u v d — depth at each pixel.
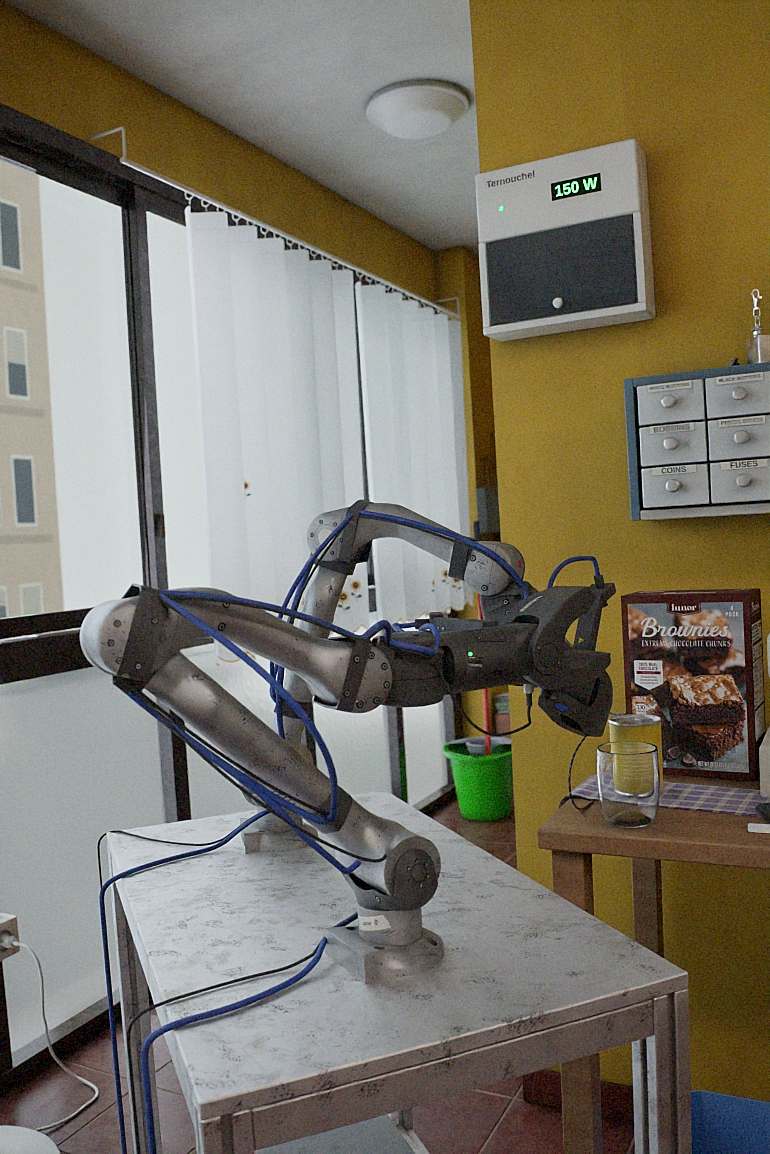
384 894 0.972
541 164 1.678
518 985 0.876
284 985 0.892
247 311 2.723
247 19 2.270
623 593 1.743
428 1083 0.784
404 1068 0.778
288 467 2.867
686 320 1.662
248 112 2.777
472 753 4.029
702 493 1.496
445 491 3.974
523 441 1.814
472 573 1.193
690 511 1.524
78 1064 2.111
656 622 1.463
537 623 1.048
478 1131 1.791
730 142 1.609
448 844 1.302
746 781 1.401
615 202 1.622
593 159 1.635
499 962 0.927
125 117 2.472
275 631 0.877
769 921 1.654
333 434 3.118
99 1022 2.253
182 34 2.319
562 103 1.739
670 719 1.461
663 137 1.660
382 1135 1.404
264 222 3.046
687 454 1.503
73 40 2.307
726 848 1.131
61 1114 1.912
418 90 2.646
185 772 2.598
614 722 1.359
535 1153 1.712
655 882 1.635
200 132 2.759
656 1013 0.866
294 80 2.597
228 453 2.607
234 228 2.714
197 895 1.158
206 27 2.294
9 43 2.126
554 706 1.280
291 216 3.192
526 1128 1.790
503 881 1.149
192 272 2.535
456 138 3.050
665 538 1.702
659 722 1.353
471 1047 0.796
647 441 1.531
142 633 0.794
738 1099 1.437
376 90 2.686
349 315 3.234
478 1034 0.798
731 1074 1.697
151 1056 1.435
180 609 0.791
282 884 1.182
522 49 1.768
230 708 0.854
